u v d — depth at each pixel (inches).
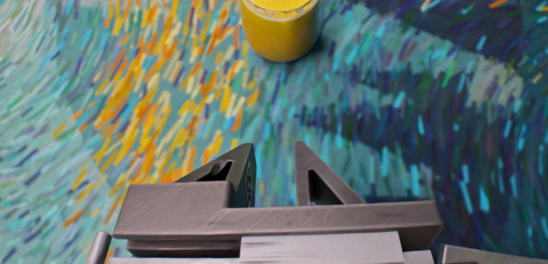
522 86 13.40
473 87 13.44
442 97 13.37
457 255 11.46
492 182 12.53
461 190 12.50
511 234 12.04
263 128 13.26
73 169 13.05
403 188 12.58
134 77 13.90
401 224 3.06
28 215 12.65
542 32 13.98
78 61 14.16
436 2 14.39
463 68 13.64
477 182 12.55
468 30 14.05
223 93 13.64
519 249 11.89
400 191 12.56
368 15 14.30
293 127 13.24
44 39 14.49
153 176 12.92
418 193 12.52
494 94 13.35
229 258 3.26
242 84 13.71
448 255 11.48
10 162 13.18
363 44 13.99
